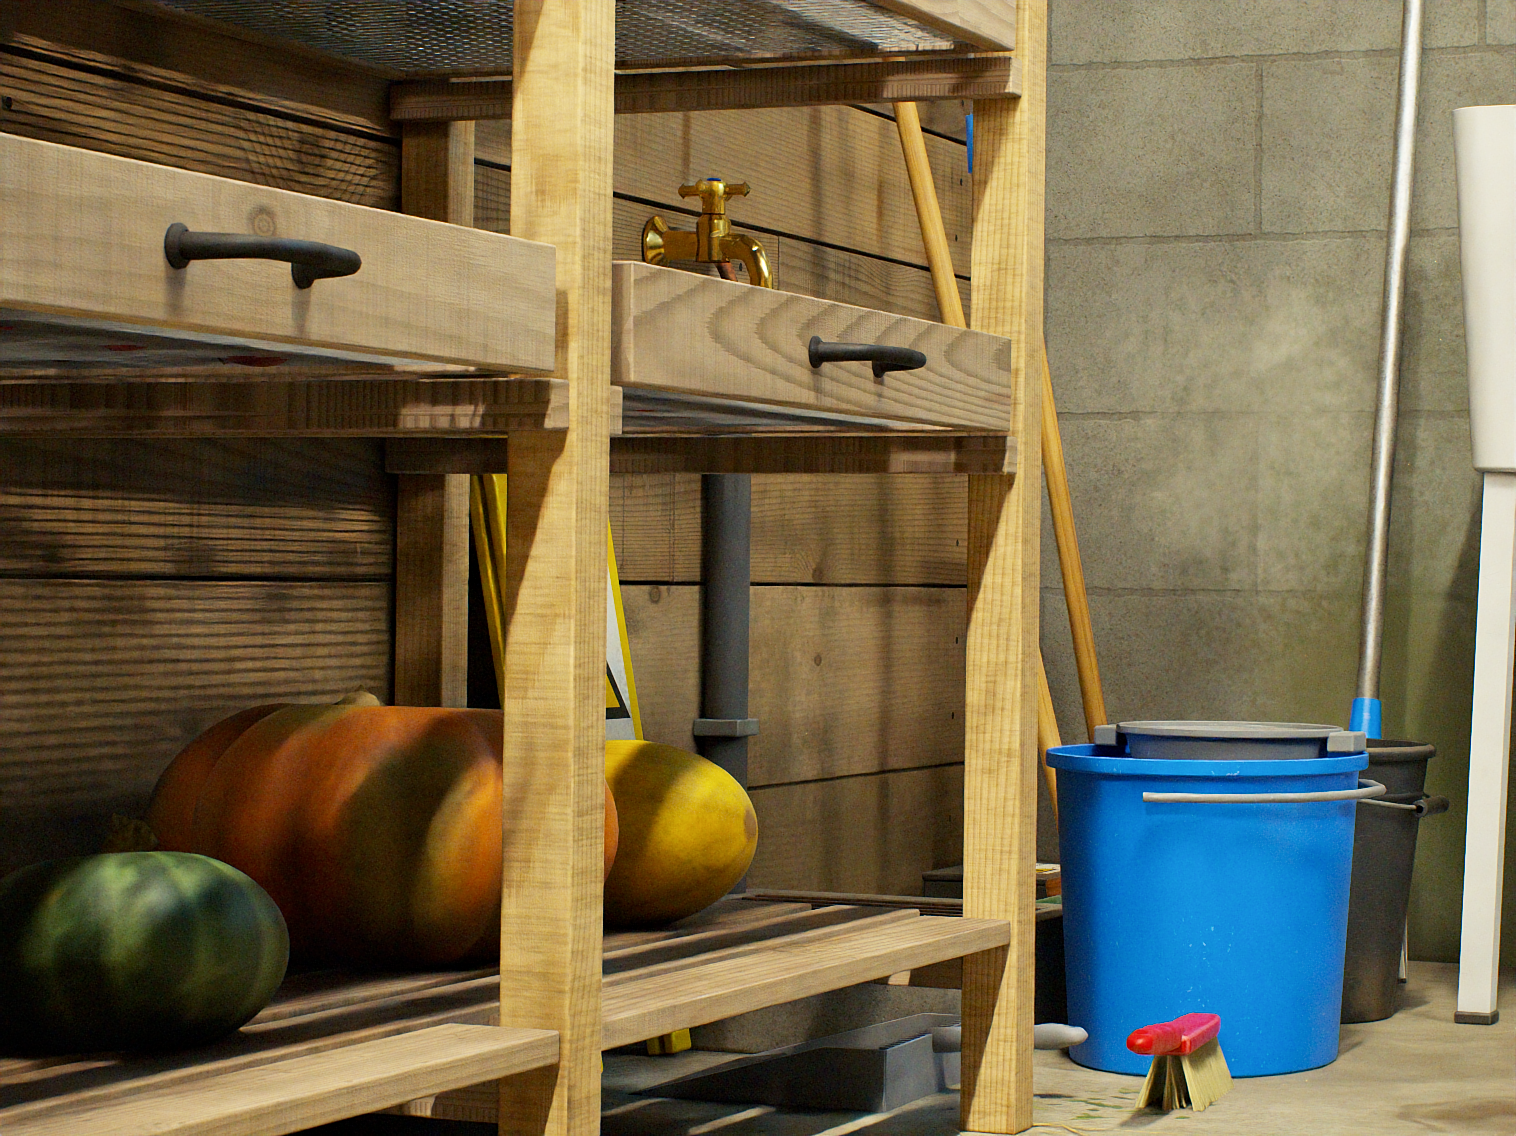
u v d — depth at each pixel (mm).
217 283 1650
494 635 2964
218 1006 1864
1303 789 3024
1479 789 3406
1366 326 4010
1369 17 4013
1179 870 2988
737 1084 2836
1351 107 4020
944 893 3929
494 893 2241
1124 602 4117
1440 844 3970
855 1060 2801
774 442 2739
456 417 1997
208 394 2060
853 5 2488
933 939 2534
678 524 3417
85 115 2504
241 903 1874
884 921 2691
